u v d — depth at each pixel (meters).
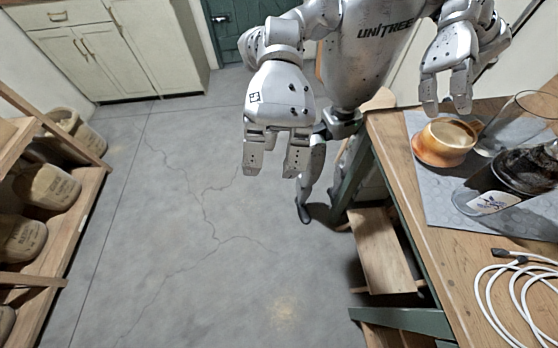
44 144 1.614
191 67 1.829
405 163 0.525
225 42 2.175
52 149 1.566
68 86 1.854
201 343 1.059
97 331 1.119
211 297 1.164
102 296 1.208
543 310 0.354
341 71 0.558
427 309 0.494
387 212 1.090
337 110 0.729
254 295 1.153
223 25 2.061
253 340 1.050
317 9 0.438
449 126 0.499
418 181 0.493
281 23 0.252
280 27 0.250
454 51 0.380
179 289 1.197
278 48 0.243
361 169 0.805
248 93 0.238
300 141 0.255
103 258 1.323
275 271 1.209
